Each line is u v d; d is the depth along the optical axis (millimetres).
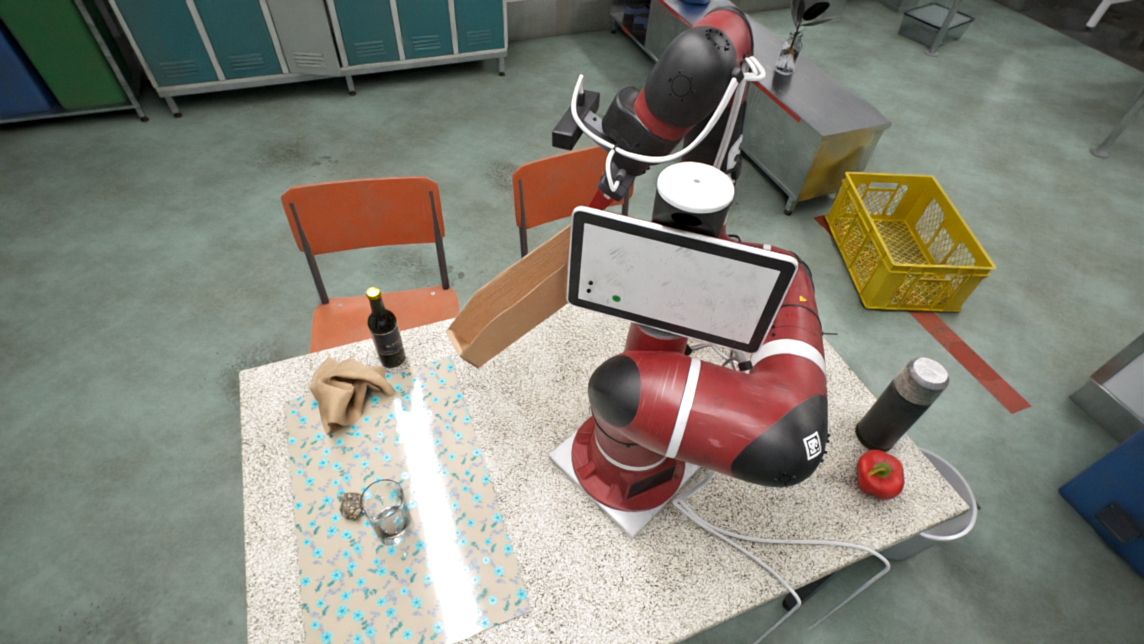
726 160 918
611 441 929
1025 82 3874
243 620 1548
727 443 711
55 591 1572
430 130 3123
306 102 3233
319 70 3076
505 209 2724
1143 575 1750
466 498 1025
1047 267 2664
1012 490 1921
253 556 946
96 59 2795
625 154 810
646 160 788
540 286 951
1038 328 2410
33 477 1770
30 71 2777
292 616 892
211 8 2771
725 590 951
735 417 709
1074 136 3446
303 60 3039
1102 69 4060
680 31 3253
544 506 1026
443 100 3331
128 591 1580
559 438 1116
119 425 1896
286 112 3156
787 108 2599
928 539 1573
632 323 790
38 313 2175
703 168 640
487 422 1130
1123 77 3994
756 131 2857
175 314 2207
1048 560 1776
